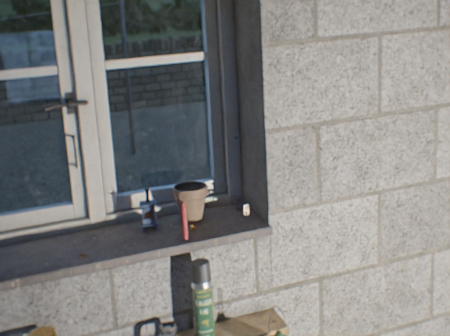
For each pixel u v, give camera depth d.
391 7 1.768
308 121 1.740
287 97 1.702
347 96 1.771
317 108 1.742
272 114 1.695
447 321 2.080
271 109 1.691
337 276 1.880
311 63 1.710
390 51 1.795
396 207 1.911
